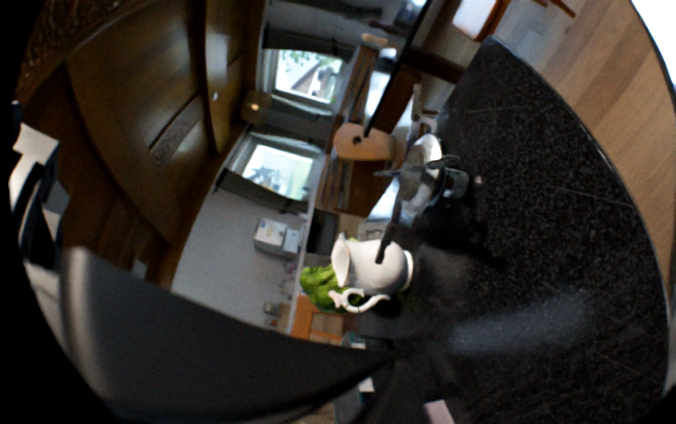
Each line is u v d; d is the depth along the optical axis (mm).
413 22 734
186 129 2103
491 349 127
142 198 1333
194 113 2192
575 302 86
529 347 99
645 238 58
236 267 2212
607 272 75
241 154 3328
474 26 891
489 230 189
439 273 238
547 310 103
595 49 637
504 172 192
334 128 3896
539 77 169
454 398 125
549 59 927
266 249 2381
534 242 138
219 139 2939
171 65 1505
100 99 656
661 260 250
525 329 111
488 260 177
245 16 2592
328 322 1743
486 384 109
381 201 532
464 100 294
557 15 859
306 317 765
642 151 418
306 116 3863
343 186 3618
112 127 844
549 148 147
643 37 373
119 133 936
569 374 59
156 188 1562
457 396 124
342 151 1498
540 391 67
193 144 2402
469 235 213
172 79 1601
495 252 172
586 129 117
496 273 162
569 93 790
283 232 2293
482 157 230
